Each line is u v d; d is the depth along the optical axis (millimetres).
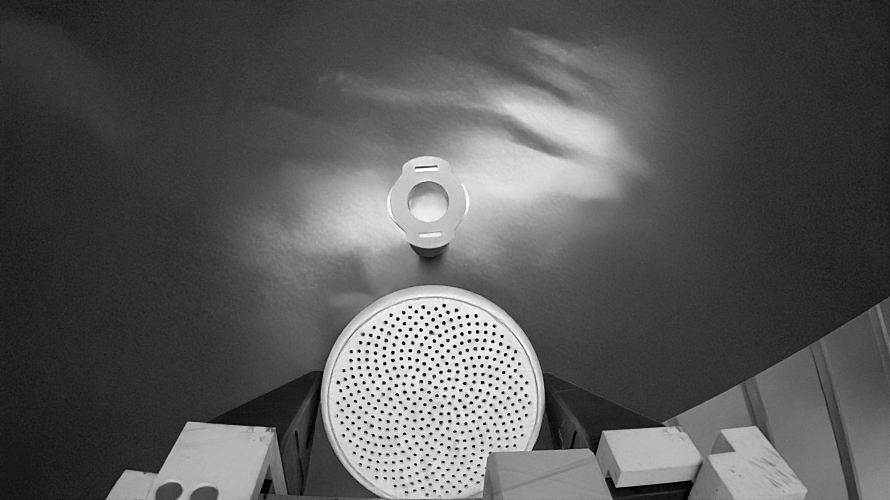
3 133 238
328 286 238
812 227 255
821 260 253
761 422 247
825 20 274
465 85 254
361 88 251
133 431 224
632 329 243
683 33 265
